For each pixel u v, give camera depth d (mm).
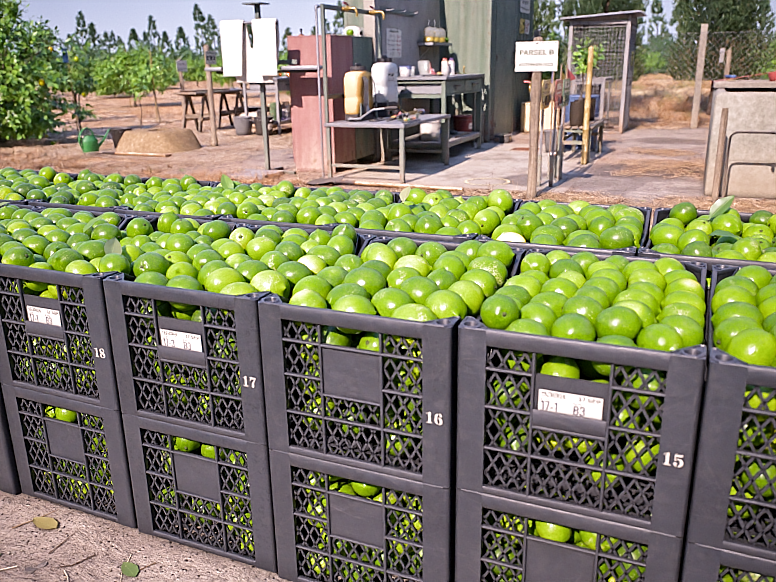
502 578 1300
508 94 9870
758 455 984
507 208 2050
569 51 9824
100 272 1450
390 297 1239
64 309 1490
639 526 1092
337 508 1321
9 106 9690
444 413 1165
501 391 1148
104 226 1796
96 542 1552
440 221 1795
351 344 1300
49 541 1559
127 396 1468
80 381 1533
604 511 1112
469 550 1231
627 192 5532
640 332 1088
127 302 1403
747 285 1287
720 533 1037
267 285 1361
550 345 1067
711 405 990
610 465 1091
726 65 9789
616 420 1118
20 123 9286
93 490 1622
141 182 2609
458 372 1143
